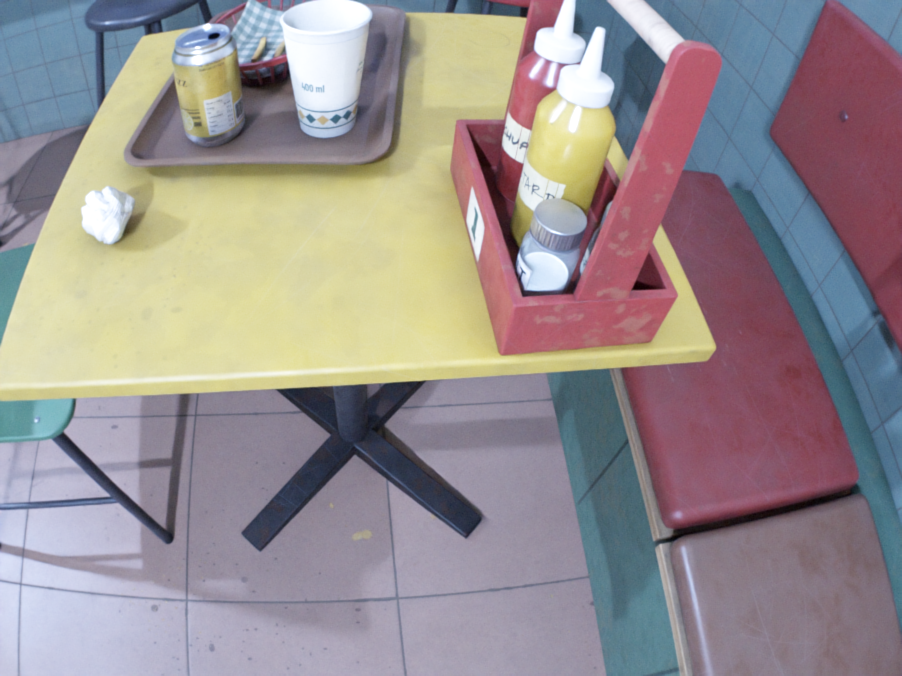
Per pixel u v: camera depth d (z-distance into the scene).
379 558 1.083
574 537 1.139
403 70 0.678
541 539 1.132
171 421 1.191
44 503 0.847
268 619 0.990
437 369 0.447
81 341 0.423
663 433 0.751
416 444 1.224
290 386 0.441
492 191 0.546
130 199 0.479
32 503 0.842
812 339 0.940
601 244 0.365
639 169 0.315
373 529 1.114
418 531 1.121
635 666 0.805
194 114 0.517
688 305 0.502
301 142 0.573
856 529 0.684
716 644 0.593
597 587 0.979
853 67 0.723
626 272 0.392
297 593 1.026
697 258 0.945
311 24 0.524
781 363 0.838
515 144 0.488
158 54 0.687
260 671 0.931
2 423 0.668
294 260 0.487
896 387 0.778
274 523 1.070
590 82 0.375
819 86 0.823
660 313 0.440
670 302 0.430
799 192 1.005
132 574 0.995
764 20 0.993
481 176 0.477
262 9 0.697
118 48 1.562
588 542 1.028
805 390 0.813
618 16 1.691
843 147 0.797
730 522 0.735
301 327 0.451
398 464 1.150
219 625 0.969
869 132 0.725
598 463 0.984
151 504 1.082
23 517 1.012
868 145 0.734
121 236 0.489
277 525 1.068
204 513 1.089
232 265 0.479
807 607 0.619
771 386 0.811
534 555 1.112
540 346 0.450
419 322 0.463
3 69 1.465
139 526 1.053
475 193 0.478
